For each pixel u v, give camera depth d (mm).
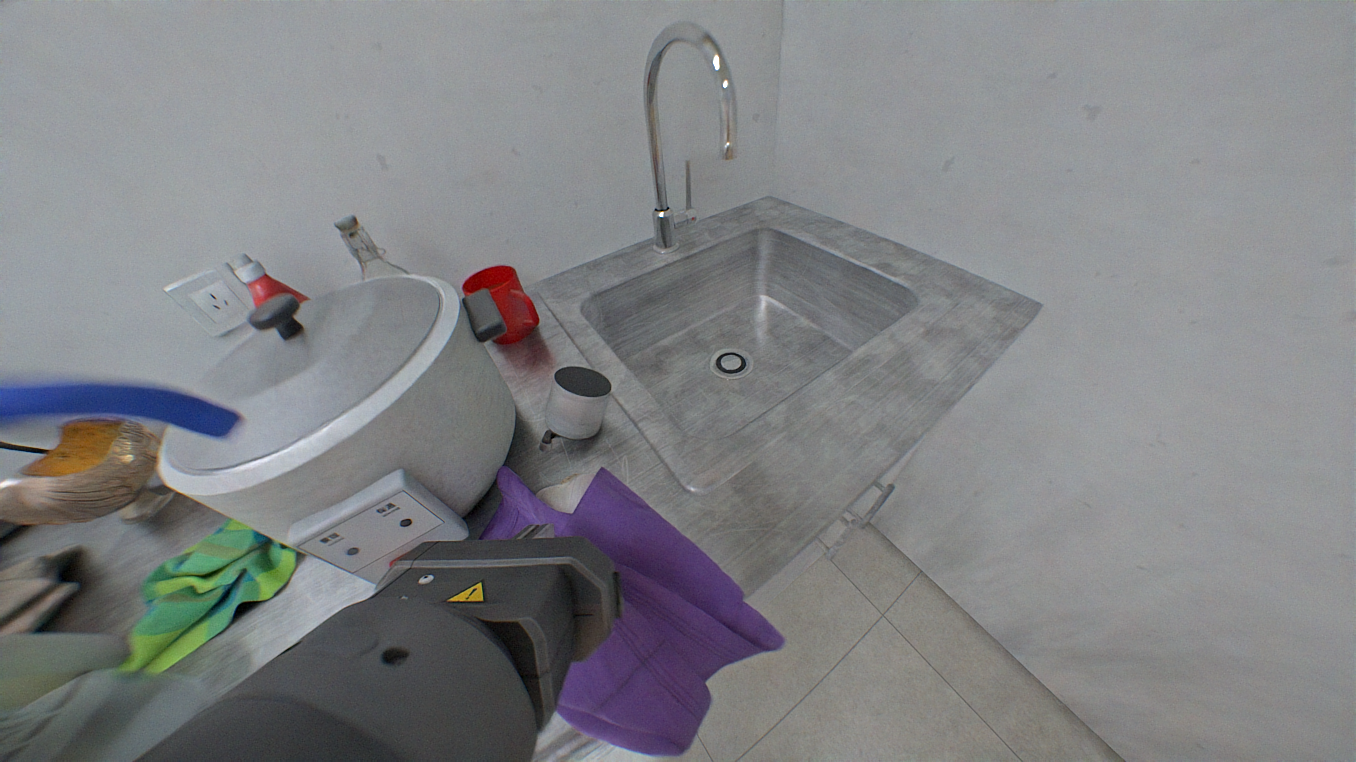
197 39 295
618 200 689
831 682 863
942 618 929
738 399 649
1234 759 502
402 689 77
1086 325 473
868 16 529
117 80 282
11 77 261
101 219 317
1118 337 442
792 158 799
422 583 145
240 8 300
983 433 695
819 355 709
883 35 526
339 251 480
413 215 513
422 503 265
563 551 168
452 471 302
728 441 389
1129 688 591
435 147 482
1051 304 504
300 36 338
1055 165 427
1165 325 390
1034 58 390
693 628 237
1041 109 411
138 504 375
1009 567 755
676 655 234
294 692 66
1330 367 301
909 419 388
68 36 262
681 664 234
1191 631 475
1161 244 365
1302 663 401
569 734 237
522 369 508
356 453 229
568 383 373
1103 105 357
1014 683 790
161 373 413
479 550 172
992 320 491
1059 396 544
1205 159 309
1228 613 432
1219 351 354
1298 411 324
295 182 409
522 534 222
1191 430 401
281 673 71
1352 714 395
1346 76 251
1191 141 312
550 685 123
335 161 424
